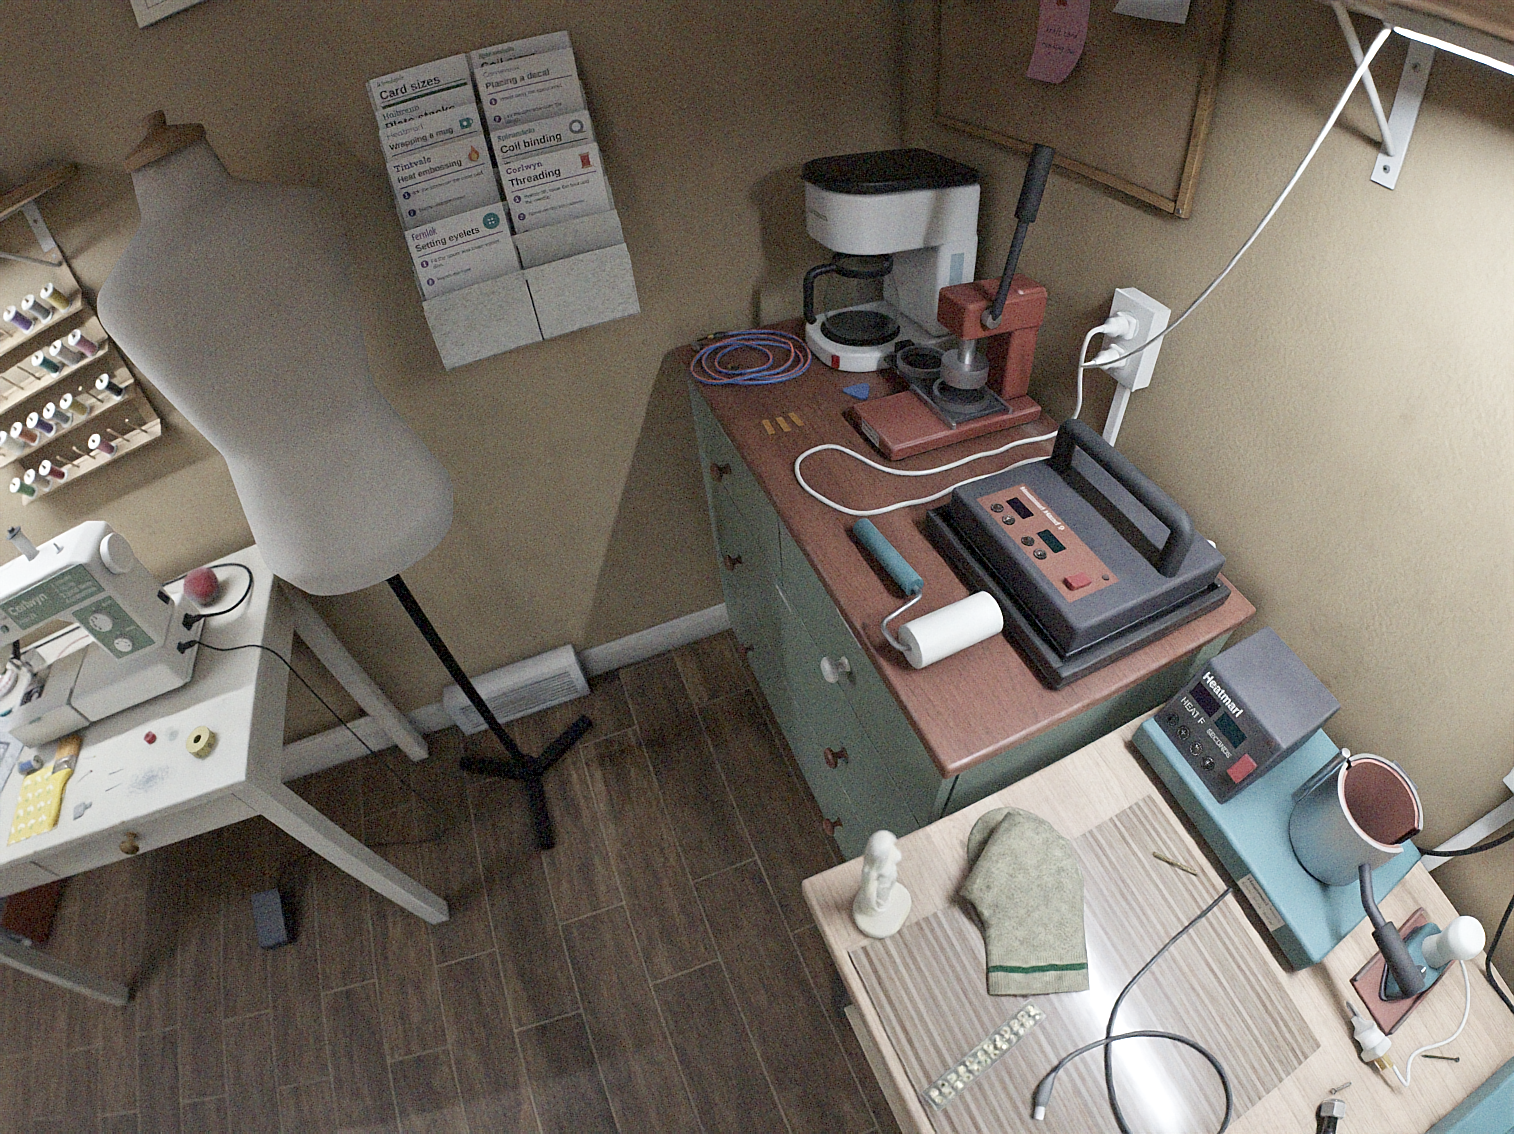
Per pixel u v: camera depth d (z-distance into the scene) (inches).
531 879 55.22
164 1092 39.86
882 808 36.07
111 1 18.14
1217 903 21.20
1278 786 22.45
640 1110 42.39
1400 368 17.94
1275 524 26.02
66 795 29.39
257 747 34.80
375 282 36.04
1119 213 27.89
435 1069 44.10
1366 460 20.60
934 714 25.63
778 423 38.92
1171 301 27.29
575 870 55.70
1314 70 15.85
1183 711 23.97
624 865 55.88
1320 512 23.48
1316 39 15.10
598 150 33.26
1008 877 21.87
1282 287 21.49
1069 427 28.18
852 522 32.96
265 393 26.26
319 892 54.17
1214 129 21.00
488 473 49.09
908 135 40.73
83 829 27.92
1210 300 25.17
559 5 28.93
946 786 26.84
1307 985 18.70
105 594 29.07
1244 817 21.87
